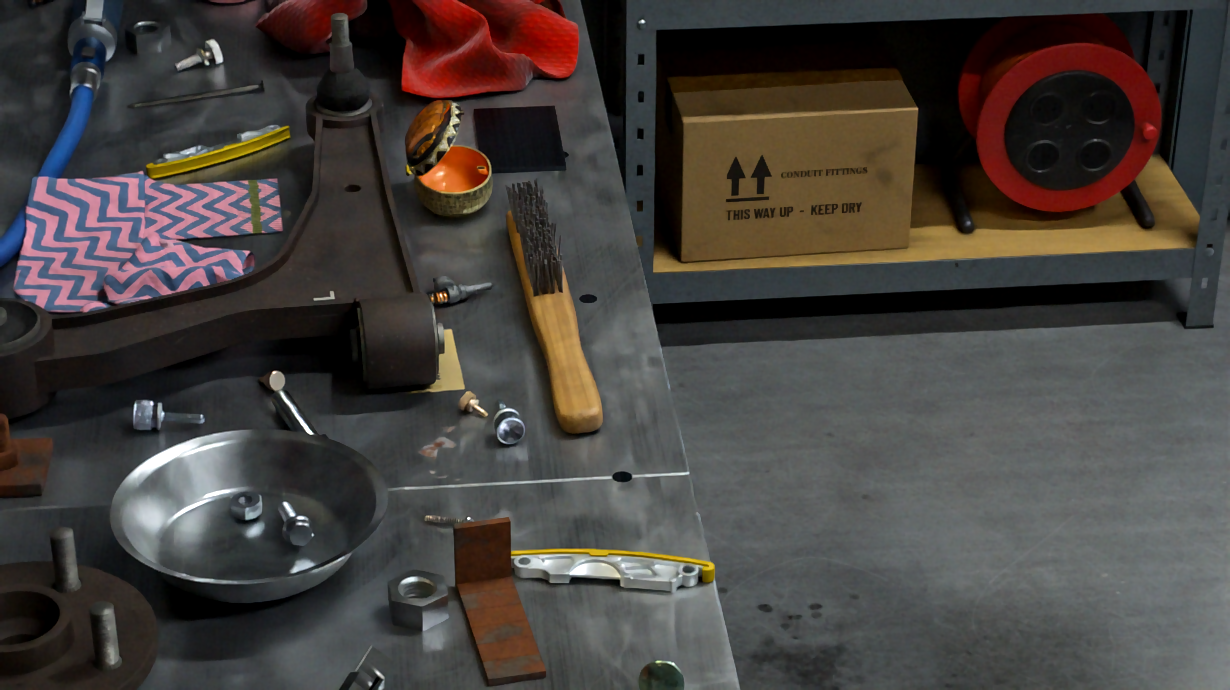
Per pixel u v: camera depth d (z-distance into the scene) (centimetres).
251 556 142.5
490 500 149.4
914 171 358.7
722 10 316.2
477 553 141.0
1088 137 335.6
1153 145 337.7
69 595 131.9
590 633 138.6
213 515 145.9
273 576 140.9
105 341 157.7
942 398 330.7
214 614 139.9
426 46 200.4
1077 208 341.7
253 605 140.6
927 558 300.6
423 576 140.2
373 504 142.8
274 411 157.6
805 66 340.2
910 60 354.1
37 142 189.0
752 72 338.4
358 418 156.9
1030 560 300.3
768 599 293.6
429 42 200.2
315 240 168.8
